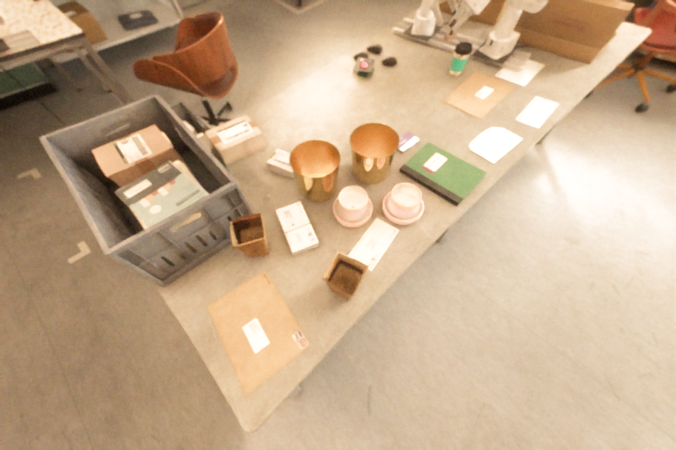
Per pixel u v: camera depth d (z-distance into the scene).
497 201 2.132
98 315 1.792
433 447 1.411
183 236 0.952
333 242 1.116
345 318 0.962
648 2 3.123
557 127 2.500
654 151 2.317
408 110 1.516
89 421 1.524
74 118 2.734
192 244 1.004
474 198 1.206
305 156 1.205
